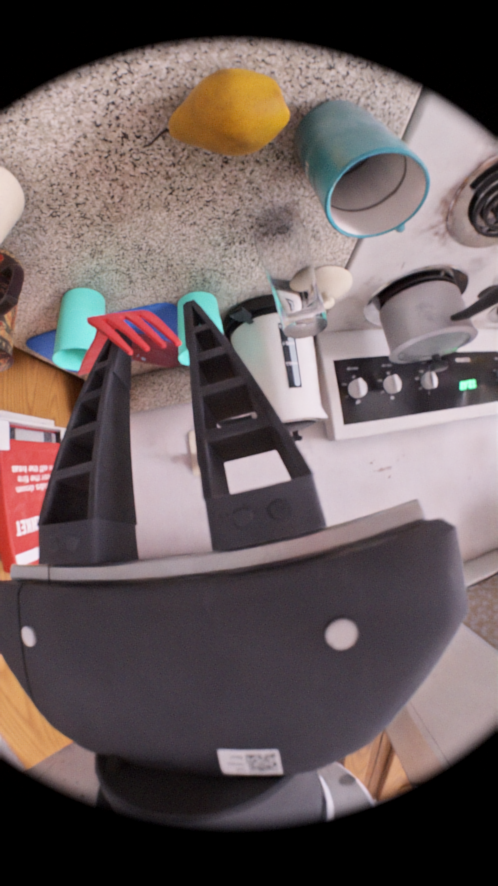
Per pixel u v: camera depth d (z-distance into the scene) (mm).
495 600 343
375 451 591
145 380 635
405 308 353
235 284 341
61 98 65
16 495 335
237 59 64
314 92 86
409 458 580
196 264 288
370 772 227
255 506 53
